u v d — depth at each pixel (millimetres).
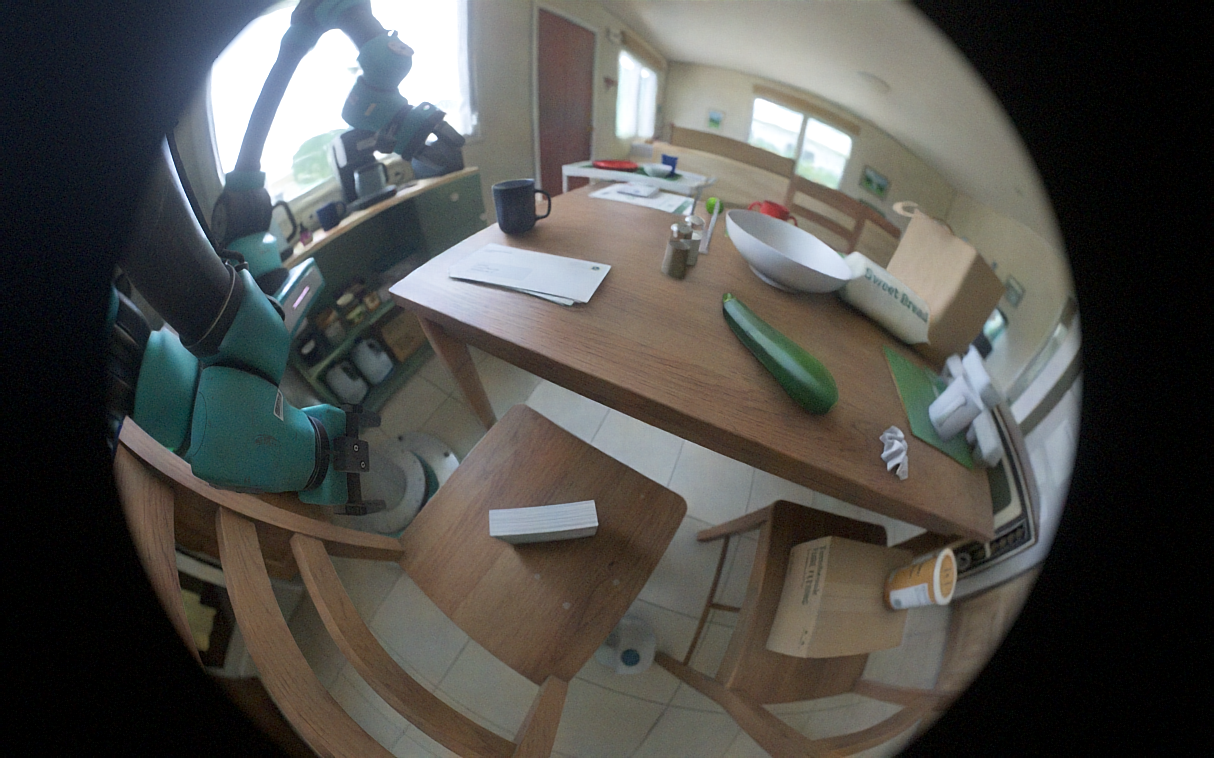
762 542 440
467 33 595
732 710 166
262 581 70
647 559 396
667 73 2662
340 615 129
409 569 346
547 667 266
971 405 137
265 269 249
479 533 411
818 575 268
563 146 1867
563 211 598
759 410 249
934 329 292
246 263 76
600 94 1830
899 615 146
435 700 108
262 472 82
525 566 382
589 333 310
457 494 454
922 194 1610
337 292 828
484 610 323
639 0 829
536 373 404
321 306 820
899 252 408
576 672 264
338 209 715
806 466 212
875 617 169
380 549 305
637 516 447
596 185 811
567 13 856
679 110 3131
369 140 511
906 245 374
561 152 1889
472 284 376
